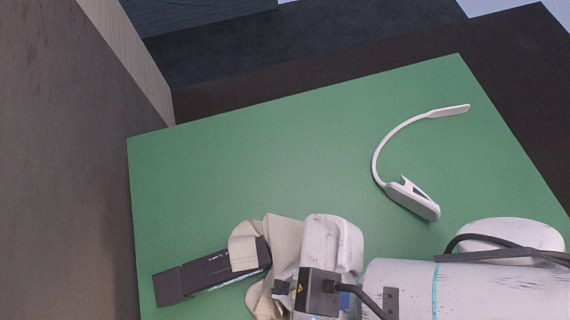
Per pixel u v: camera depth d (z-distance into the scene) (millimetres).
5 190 414
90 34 807
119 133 827
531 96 1547
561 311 232
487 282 272
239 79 1631
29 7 573
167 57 6315
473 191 622
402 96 720
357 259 398
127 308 640
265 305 532
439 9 6697
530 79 1589
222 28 6611
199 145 679
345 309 367
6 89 463
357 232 412
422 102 712
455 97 715
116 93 877
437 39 1714
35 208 459
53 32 632
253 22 6663
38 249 444
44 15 616
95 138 691
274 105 717
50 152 525
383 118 697
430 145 666
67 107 612
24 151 466
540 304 241
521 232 336
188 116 1544
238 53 6316
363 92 727
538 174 634
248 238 527
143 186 642
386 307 304
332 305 312
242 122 701
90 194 613
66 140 580
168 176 650
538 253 287
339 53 1688
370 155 660
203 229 603
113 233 662
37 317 412
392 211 609
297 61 1672
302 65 1660
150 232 603
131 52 1113
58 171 533
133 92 1023
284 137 682
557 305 236
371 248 581
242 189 635
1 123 436
